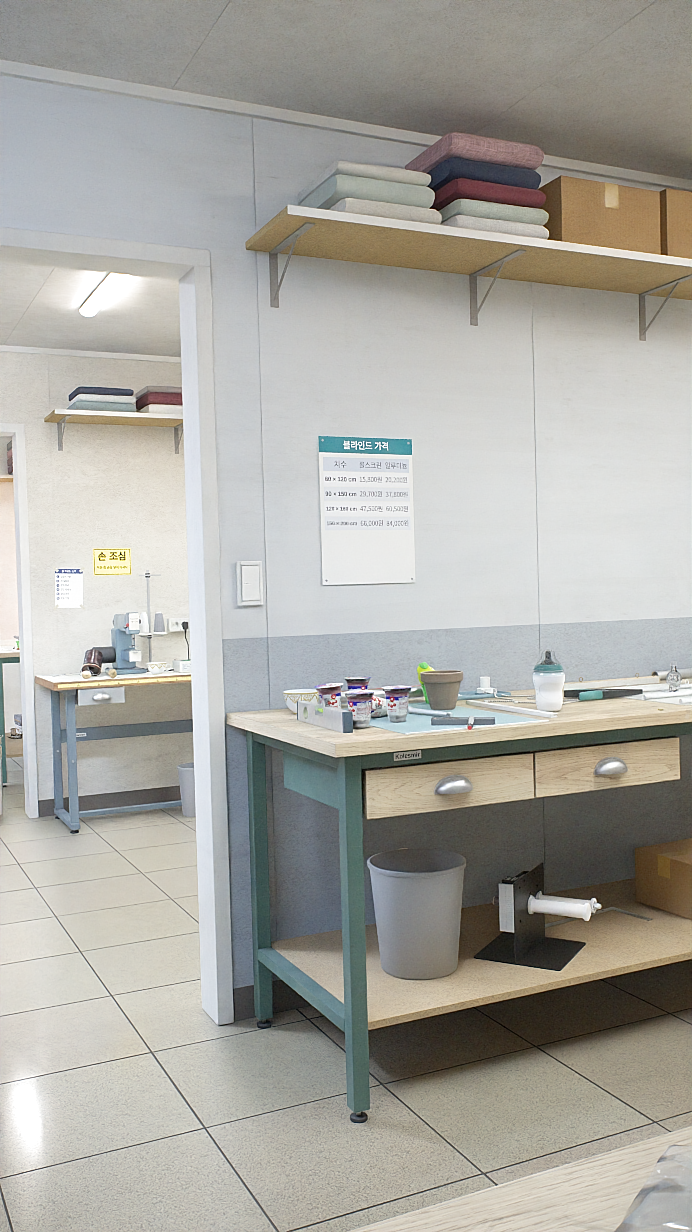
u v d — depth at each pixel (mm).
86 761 5869
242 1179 2160
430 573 3196
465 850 3261
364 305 3091
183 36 2558
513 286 3304
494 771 2510
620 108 3014
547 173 3351
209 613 2896
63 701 5813
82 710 5856
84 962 3462
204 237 2887
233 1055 2738
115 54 2634
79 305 4904
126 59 2660
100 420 5745
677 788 3608
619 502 3488
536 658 3360
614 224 3128
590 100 2959
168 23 2498
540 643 3366
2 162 2666
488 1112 2405
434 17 2504
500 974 2645
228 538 2928
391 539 3133
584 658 3438
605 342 3455
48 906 4103
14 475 5768
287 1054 2734
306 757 2546
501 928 2725
